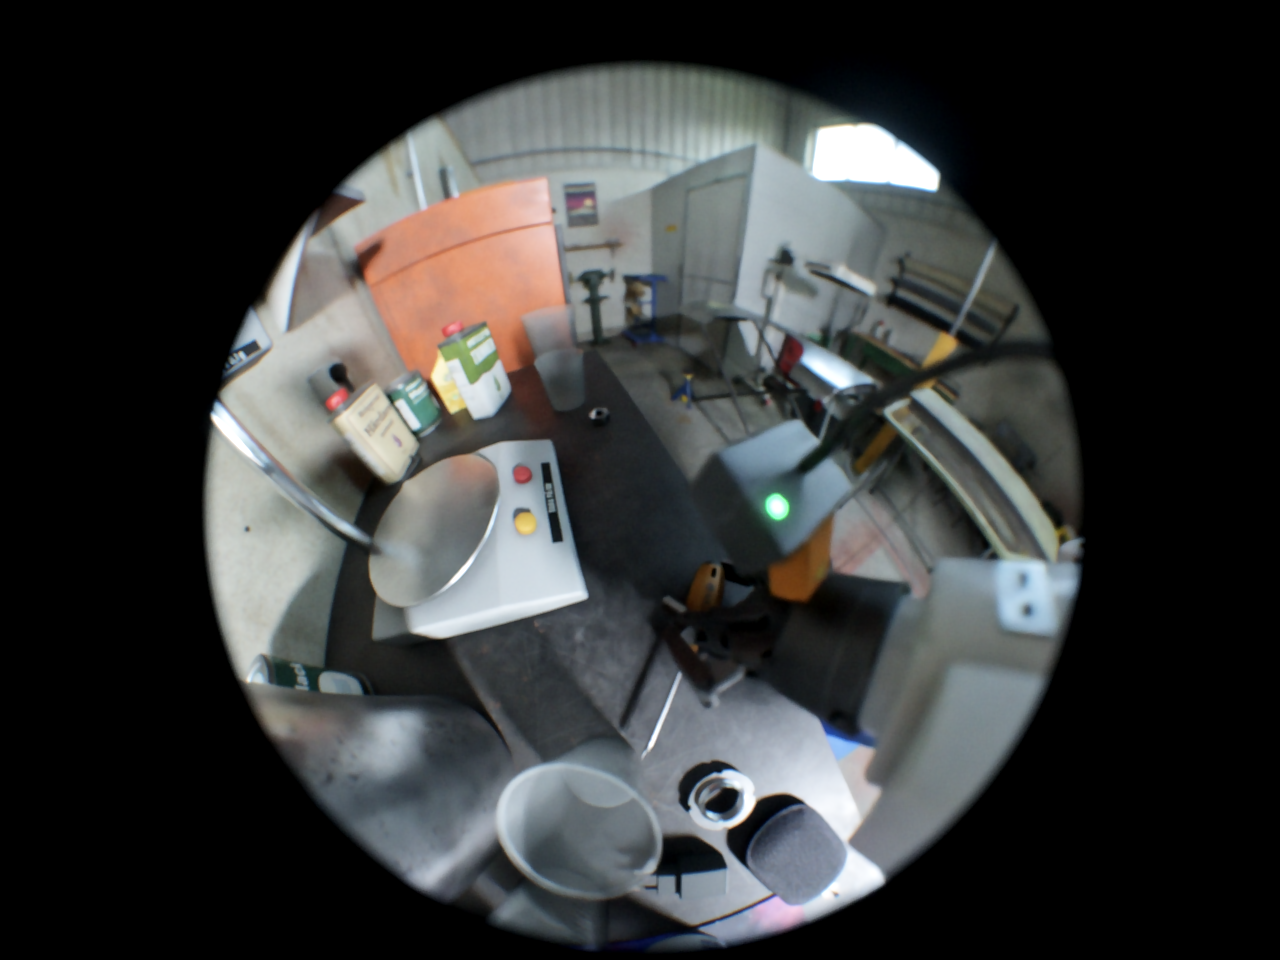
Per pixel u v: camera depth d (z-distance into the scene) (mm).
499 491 217
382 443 273
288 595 109
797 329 2038
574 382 481
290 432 135
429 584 157
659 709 165
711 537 262
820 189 754
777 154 558
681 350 2885
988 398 885
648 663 189
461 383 344
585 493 299
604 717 160
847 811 79
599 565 244
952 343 557
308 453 174
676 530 267
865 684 51
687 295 2247
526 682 173
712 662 117
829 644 69
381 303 292
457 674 168
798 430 98
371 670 147
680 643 135
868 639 57
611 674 183
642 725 157
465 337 291
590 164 1205
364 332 281
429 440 390
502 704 159
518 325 542
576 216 1730
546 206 310
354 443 228
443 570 165
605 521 275
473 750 100
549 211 323
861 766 503
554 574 202
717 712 161
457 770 76
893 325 1607
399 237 201
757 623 119
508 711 156
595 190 1504
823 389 808
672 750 143
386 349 375
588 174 1306
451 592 172
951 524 1244
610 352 2845
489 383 385
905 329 1491
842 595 79
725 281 1652
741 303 1681
